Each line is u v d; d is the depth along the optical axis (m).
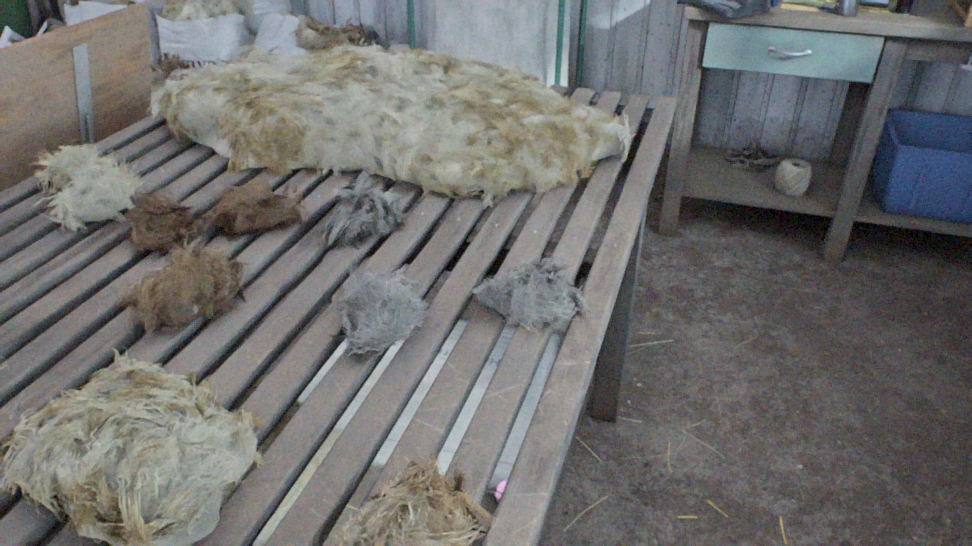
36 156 1.618
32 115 1.565
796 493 1.709
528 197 1.155
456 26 2.519
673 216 2.650
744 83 2.830
